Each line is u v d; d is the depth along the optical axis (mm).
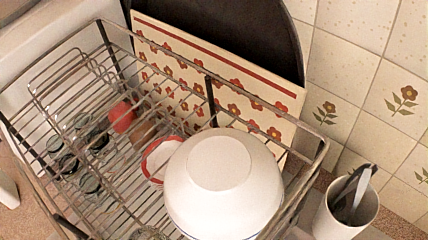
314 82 447
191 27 518
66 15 473
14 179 613
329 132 498
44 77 497
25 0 541
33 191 294
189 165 301
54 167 629
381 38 318
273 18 397
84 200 531
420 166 393
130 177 595
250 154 308
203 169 297
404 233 479
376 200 404
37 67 476
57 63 506
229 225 282
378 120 403
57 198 579
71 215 550
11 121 476
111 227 530
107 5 532
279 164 486
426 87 312
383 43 320
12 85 446
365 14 313
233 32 460
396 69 330
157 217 540
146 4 565
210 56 461
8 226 537
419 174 403
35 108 512
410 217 478
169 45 516
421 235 469
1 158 654
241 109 478
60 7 488
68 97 567
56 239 519
